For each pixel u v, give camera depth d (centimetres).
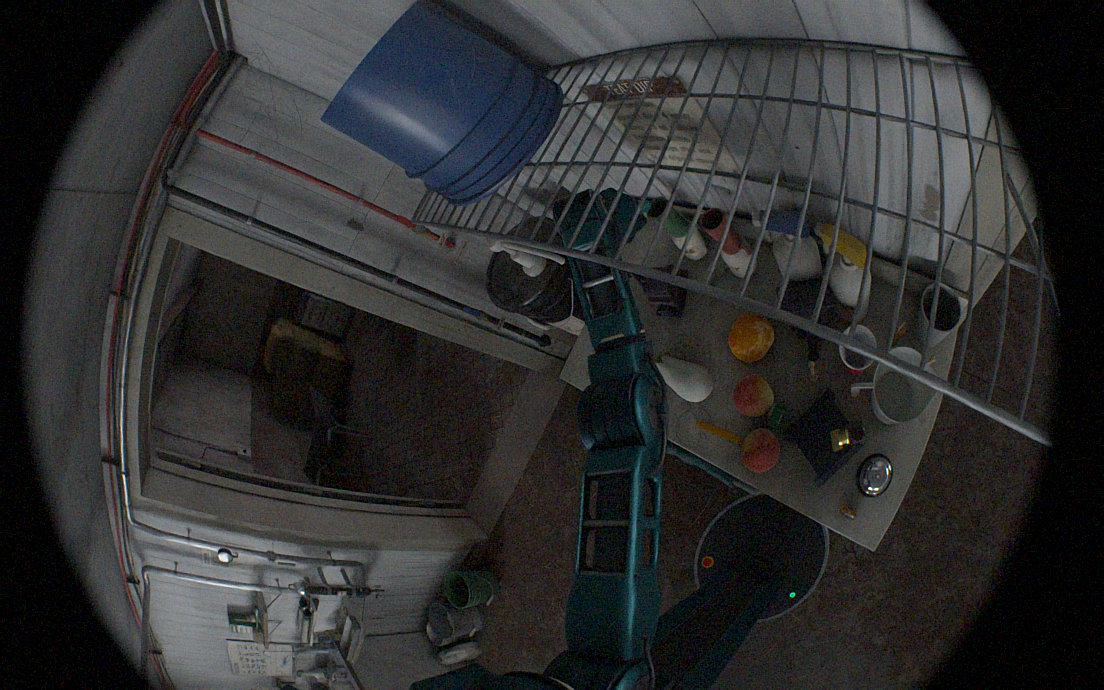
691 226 29.2
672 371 79.3
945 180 24.1
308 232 113.3
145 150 54.1
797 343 67.4
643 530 38.4
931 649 49.3
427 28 32.3
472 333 170.4
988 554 48.6
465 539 212.6
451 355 302.4
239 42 55.2
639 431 40.9
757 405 64.6
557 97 46.7
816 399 61.7
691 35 32.9
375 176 121.3
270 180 96.8
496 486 233.7
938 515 72.6
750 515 114.2
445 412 288.6
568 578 181.5
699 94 32.0
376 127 39.3
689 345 84.8
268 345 390.6
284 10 42.2
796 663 89.0
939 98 15.9
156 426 210.5
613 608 31.7
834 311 62.5
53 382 34.6
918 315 43.9
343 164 111.9
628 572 33.5
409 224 127.2
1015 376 58.1
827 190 47.4
